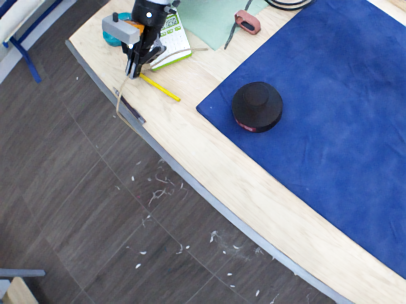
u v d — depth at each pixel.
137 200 1.376
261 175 0.560
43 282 1.128
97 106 1.585
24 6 1.301
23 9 1.304
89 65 0.665
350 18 0.704
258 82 0.595
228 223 1.342
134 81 0.643
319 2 0.724
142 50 0.561
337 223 0.514
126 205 1.362
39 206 1.323
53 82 1.660
